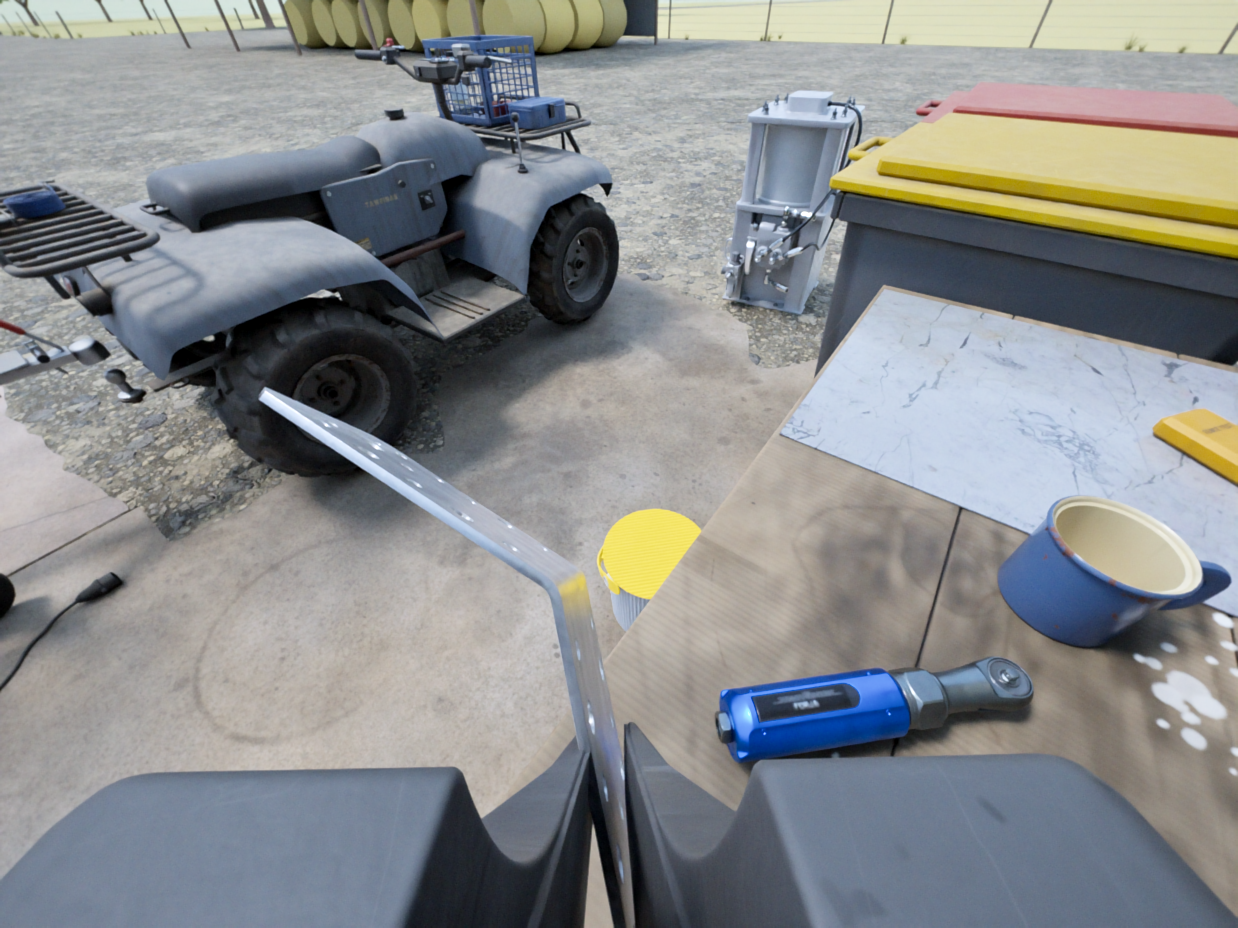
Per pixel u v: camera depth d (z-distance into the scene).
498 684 1.186
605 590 1.370
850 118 1.986
